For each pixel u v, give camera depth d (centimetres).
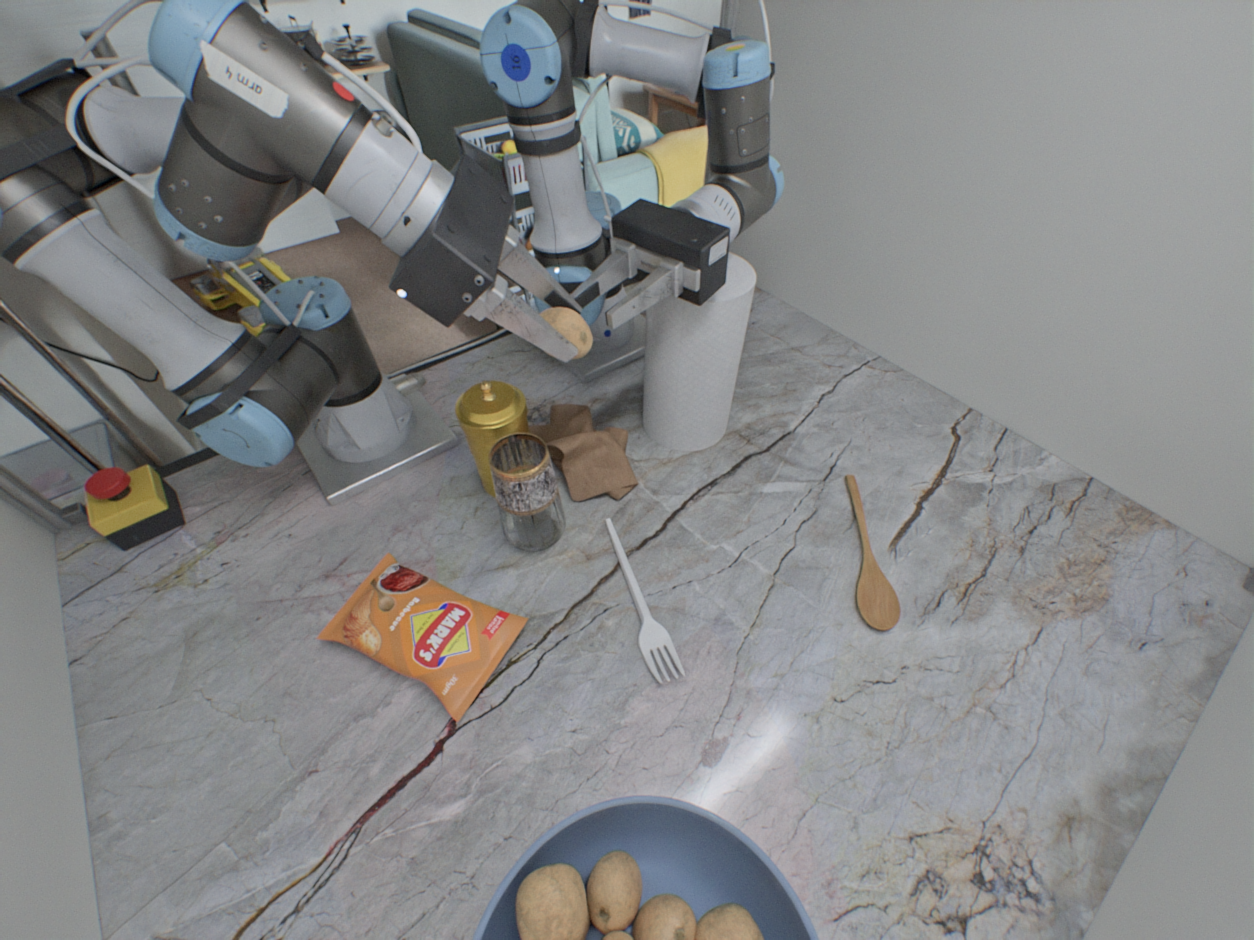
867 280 83.4
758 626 57.1
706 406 67.6
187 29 26.7
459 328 213.6
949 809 46.2
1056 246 62.3
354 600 55.6
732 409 79.4
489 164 148.9
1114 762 48.6
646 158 172.7
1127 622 57.6
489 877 42.9
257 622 56.9
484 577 60.7
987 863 43.6
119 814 45.3
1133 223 56.0
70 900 39.3
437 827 45.0
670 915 37.2
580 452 67.3
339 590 59.5
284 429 51.4
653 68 56.9
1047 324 66.9
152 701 51.5
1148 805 46.3
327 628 53.7
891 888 42.6
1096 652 55.4
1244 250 50.6
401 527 65.1
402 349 204.4
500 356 87.3
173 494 66.7
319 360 56.0
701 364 62.2
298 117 30.1
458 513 66.5
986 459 73.2
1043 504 68.2
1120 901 40.3
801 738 49.9
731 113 49.9
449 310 37.8
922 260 75.3
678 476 70.8
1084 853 44.1
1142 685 53.2
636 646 55.6
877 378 84.4
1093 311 62.5
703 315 57.2
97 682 52.6
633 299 47.2
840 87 72.7
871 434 76.2
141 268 44.3
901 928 40.9
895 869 43.4
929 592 59.9
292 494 68.3
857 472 71.5
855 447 74.5
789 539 64.4
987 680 53.5
